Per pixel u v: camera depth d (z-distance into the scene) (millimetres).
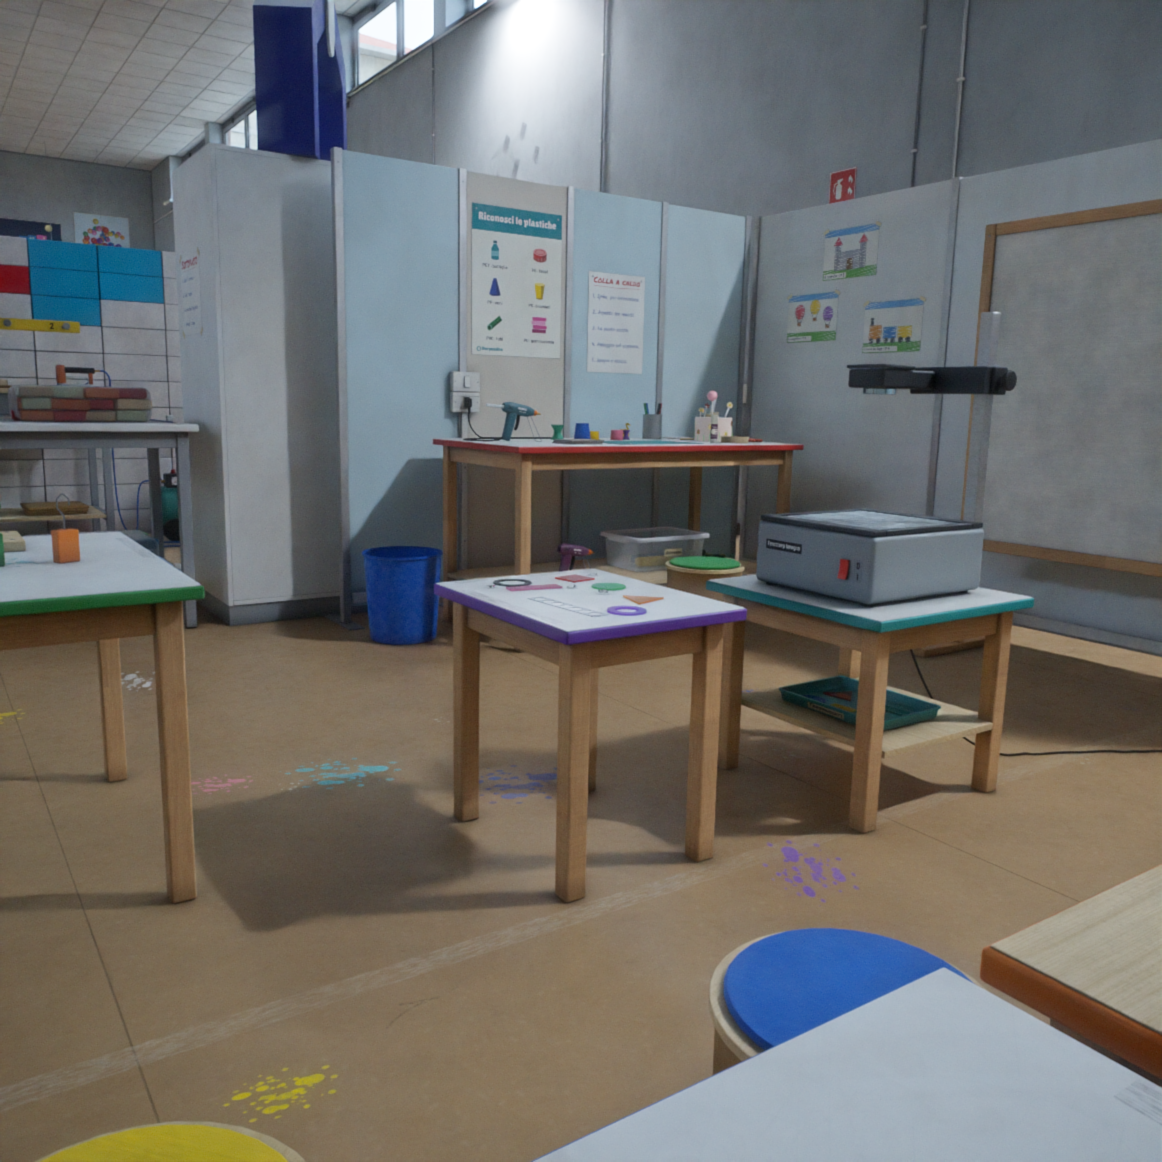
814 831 2071
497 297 4014
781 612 2222
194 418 3987
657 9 7067
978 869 1915
